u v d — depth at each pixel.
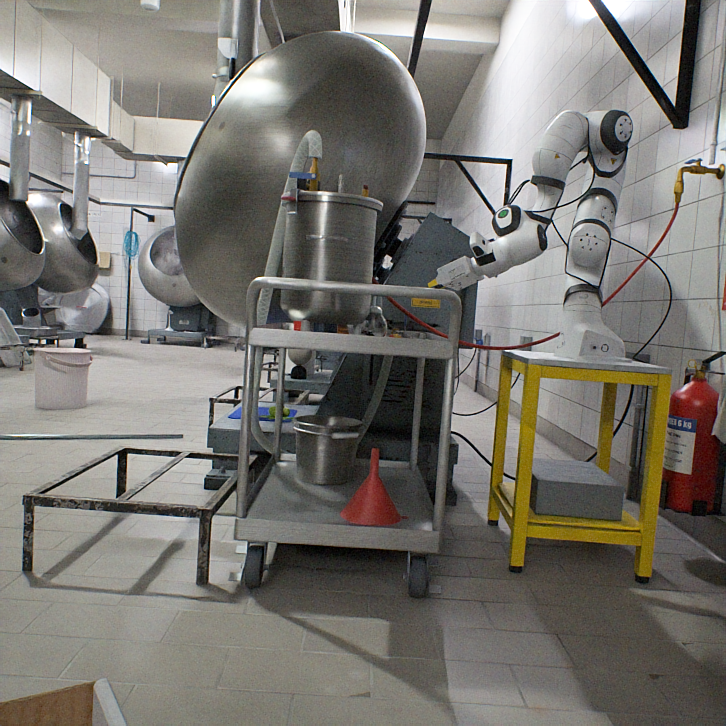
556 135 1.854
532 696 1.270
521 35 5.597
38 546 1.839
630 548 2.178
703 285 2.352
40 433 3.277
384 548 1.626
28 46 5.962
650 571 1.872
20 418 3.618
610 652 1.465
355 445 2.116
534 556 2.035
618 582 1.873
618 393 3.037
